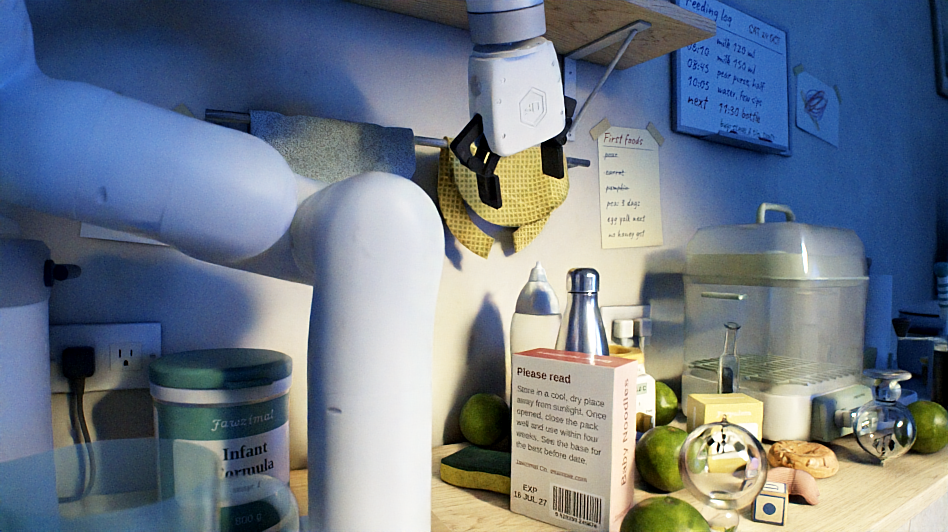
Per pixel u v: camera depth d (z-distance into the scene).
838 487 0.618
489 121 0.553
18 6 0.274
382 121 0.743
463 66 0.805
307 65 0.690
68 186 0.298
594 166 0.937
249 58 0.653
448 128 0.794
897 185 1.569
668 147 1.032
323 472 0.390
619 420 0.514
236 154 0.344
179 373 0.465
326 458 0.388
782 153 1.208
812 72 1.305
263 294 0.667
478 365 0.825
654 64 1.011
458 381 0.808
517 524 0.544
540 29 0.528
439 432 0.793
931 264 1.725
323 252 0.377
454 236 0.801
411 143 0.693
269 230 0.359
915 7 1.685
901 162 1.587
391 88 0.748
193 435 0.468
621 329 0.934
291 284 0.684
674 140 1.040
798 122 1.261
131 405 0.593
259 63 0.660
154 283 0.605
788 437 0.764
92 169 0.299
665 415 0.844
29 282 0.373
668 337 1.038
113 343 0.577
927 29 1.738
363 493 0.383
